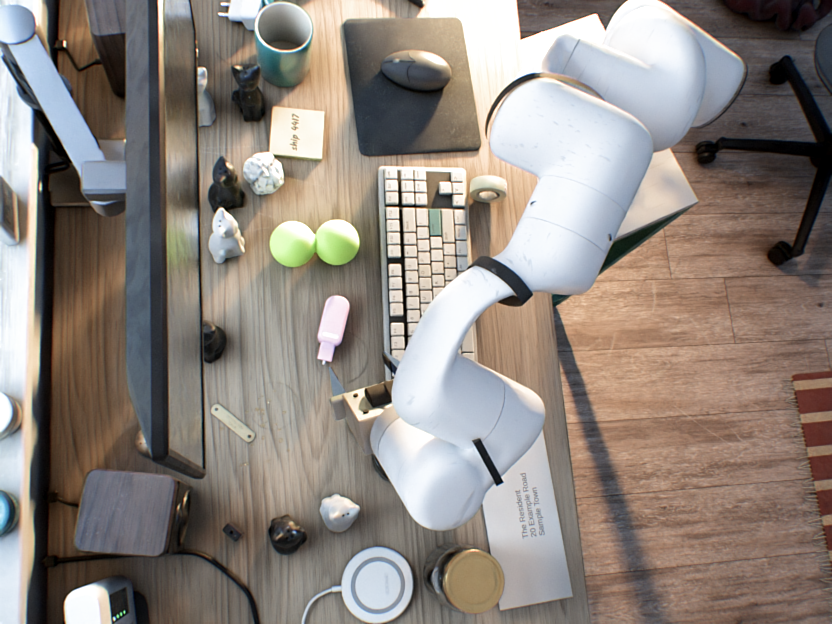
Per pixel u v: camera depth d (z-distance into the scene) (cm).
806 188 219.4
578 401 193.7
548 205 68.9
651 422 195.8
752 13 224.4
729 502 194.5
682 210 132.1
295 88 118.9
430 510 68.8
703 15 226.7
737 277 209.2
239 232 107.7
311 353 110.2
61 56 113.7
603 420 193.7
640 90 76.2
